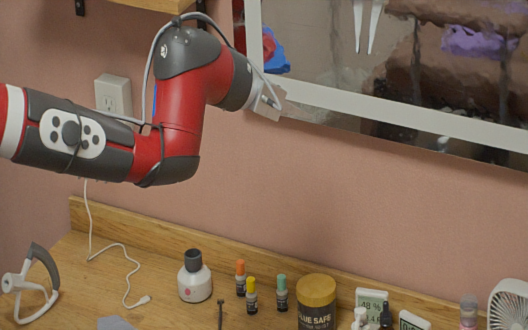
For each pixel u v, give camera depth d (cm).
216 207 301.9
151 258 310.9
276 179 291.9
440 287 280.8
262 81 248.0
